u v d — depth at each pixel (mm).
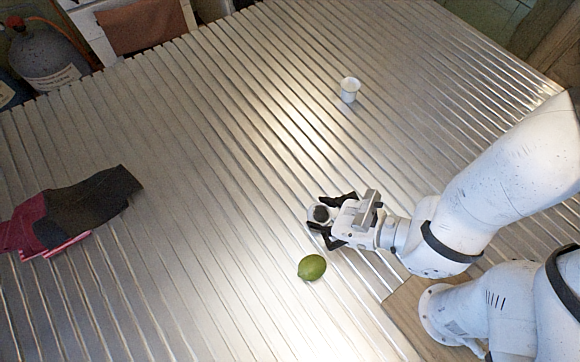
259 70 1051
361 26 1150
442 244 420
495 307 436
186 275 723
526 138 288
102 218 778
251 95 983
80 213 766
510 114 968
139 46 1454
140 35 1415
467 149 906
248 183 837
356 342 665
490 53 1096
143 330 668
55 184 831
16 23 1409
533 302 407
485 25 1527
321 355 652
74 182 830
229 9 1639
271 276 725
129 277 718
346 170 862
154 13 1389
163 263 744
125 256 752
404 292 704
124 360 641
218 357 647
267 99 977
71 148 887
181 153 878
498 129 949
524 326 399
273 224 785
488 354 426
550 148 274
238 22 1160
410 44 1109
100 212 781
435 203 531
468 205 371
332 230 676
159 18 1414
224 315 684
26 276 715
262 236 770
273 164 867
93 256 739
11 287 703
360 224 583
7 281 709
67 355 654
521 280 425
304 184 839
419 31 1143
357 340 666
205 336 675
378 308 697
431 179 854
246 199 828
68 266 727
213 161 867
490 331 436
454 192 393
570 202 829
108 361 643
